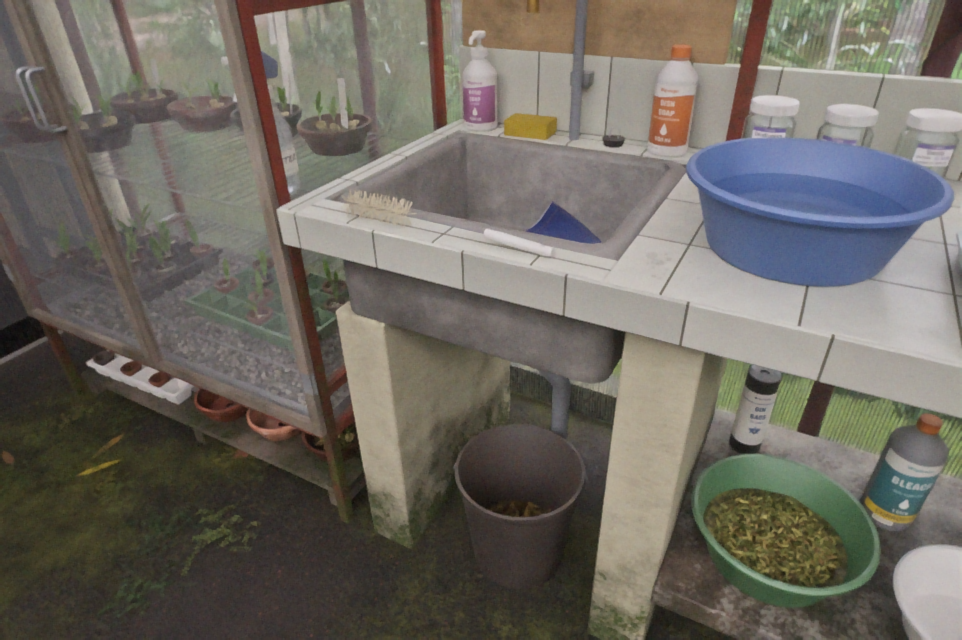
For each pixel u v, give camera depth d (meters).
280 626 1.294
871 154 0.839
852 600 1.049
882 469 1.132
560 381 1.361
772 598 1.019
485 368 1.566
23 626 1.306
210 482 1.633
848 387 0.677
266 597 1.350
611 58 1.190
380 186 1.083
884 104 1.019
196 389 1.845
